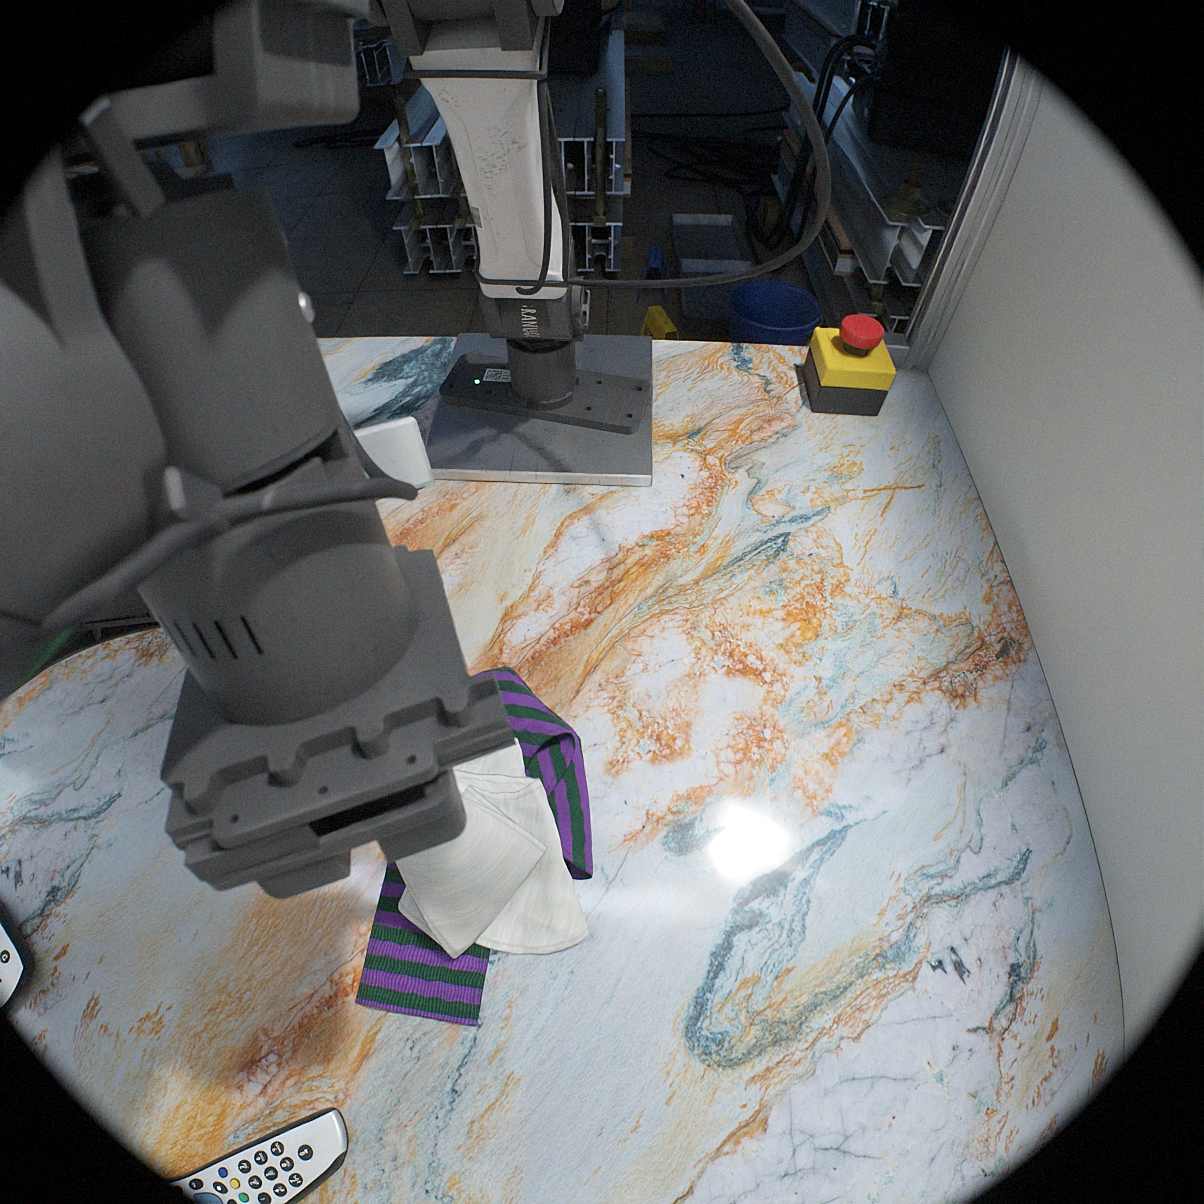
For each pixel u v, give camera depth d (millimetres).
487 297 451
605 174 2001
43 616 67
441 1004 331
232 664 127
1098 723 376
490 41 259
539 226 381
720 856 376
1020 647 451
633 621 470
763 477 550
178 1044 317
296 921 357
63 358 65
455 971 340
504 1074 314
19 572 60
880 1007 326
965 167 1753
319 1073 312
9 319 59
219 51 68
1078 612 402
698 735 419
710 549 506
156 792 400
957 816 384
